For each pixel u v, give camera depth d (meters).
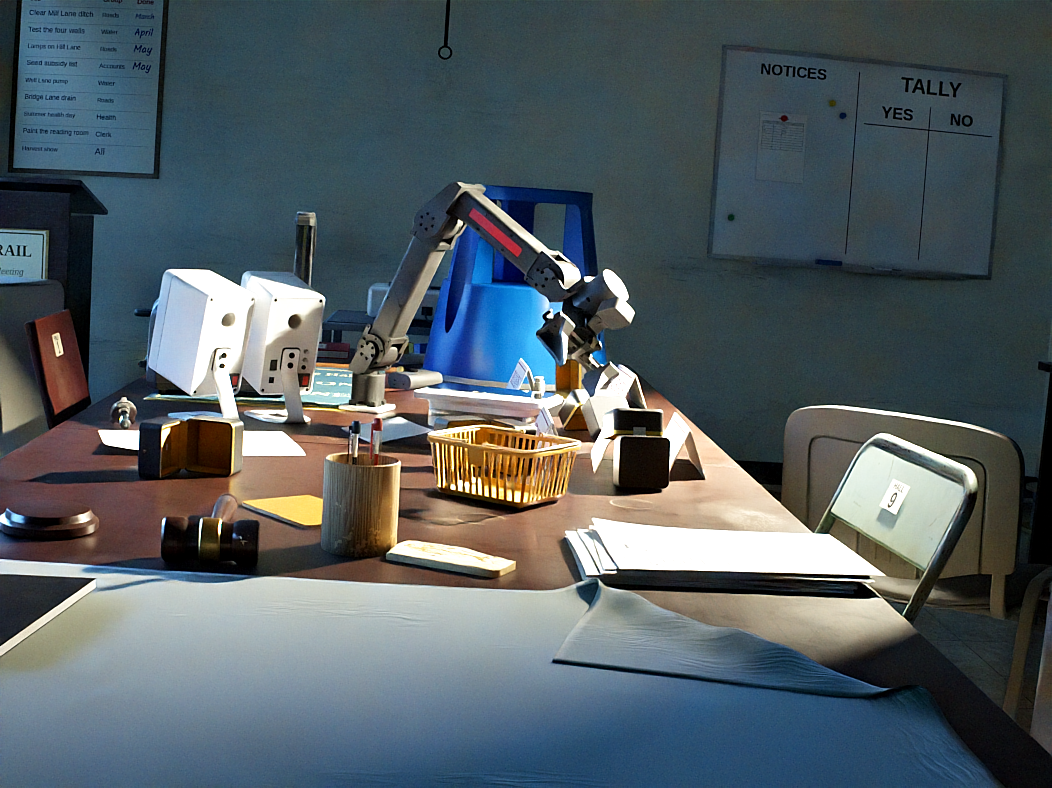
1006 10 6.279
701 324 6.409
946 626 4.313
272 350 2.470
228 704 1.105
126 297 6.247
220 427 2.019
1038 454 6.573
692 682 1.239
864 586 1.615
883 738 1.123
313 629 1.317
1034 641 4.194
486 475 2.136
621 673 1.252
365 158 6.221
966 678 1.293
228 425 2.016
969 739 1.131
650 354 6.416
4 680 1.111
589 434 2.596
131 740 1.014
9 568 1.436
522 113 6.230
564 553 1.684
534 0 6.162
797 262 6.371
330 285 6.292
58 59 6.071
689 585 1.569
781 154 6.300
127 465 2.020
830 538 1.775
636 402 3.043
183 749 1.006
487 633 1.344
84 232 5.153
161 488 1.883
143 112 6.127
